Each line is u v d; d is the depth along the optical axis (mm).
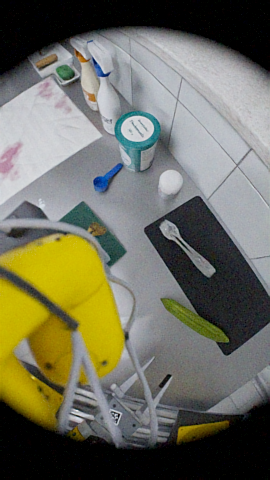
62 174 537
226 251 480
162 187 465
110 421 93
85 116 578
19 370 87
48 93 607
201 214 501
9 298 79
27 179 535
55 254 113
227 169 379
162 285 469
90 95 521
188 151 468
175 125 450
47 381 392
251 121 243
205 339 441
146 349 439
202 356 433
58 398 379
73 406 393
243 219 422
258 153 256
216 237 488
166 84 382
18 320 79
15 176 539
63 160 545
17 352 1253
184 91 350
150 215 507
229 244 484
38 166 543
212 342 439
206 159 422
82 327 120
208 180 462
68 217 498
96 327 125
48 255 110
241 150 317
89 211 500
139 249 489
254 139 248
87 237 149
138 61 409
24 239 169
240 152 321
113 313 142
